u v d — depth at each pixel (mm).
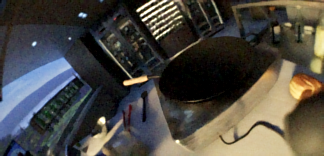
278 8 1691
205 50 441
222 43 372
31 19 428
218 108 195
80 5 1097
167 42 3211
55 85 1689
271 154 123
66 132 1401
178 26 3099
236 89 198
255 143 170
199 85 369
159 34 3364
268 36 437
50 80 1586
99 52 3128
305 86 112
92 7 1440
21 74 793
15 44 399
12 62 460
